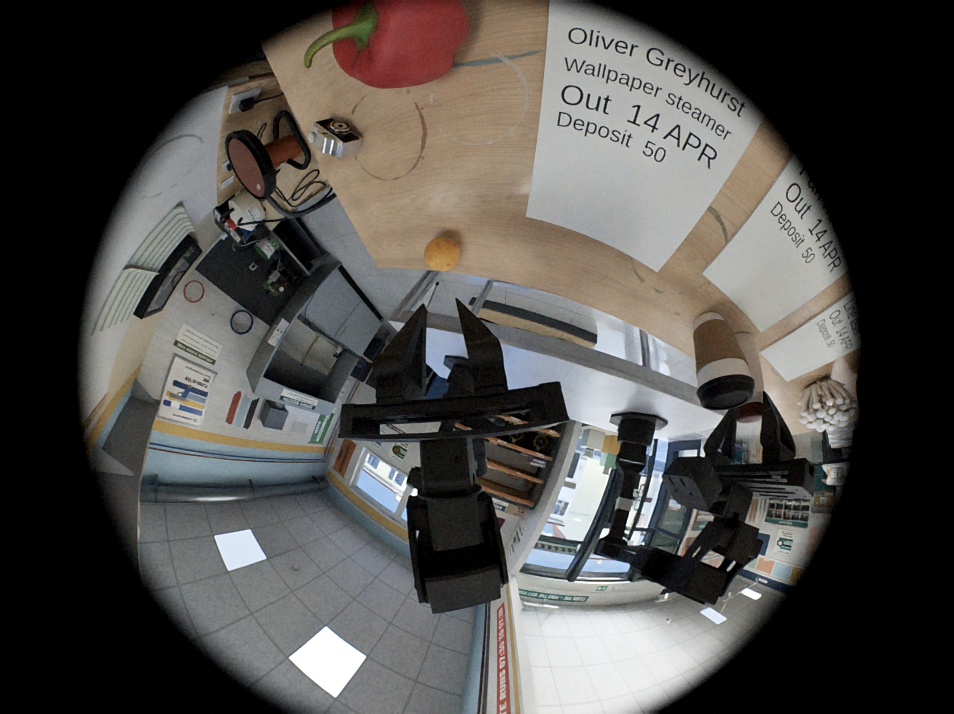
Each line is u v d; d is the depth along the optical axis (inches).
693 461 2.41
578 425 82.81
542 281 7.66
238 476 38.97
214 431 29.23
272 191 6.23
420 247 8.33
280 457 71.63
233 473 36.16
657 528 58.57
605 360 12.19
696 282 2.92
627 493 11.72
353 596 32.85
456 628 31.74
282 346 60.71
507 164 3.30
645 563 2.54
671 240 2.58
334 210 35.33
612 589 45.05
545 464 90.23
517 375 19.82
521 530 77.54
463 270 9.08
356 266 64.73
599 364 12.24
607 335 47.29
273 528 39.91
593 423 24.50
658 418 12.51
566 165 2.60
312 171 8.60
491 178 3.96
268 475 60.55
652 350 40.16
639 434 14.03
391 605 37.27
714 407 2.90
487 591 2.05
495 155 3.09
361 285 79.83
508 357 16.74
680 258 2.83
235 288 31.89
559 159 2.51
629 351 47.11
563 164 2.61
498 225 5.82
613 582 49.59
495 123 2.01
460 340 17.57
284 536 41.22
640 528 67.37
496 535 2.99
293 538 44.74
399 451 120.14
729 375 1.99
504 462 109.92
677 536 38.15
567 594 54.62
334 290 66.77
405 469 114.34
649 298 5.05
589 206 3.48
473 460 4.75
